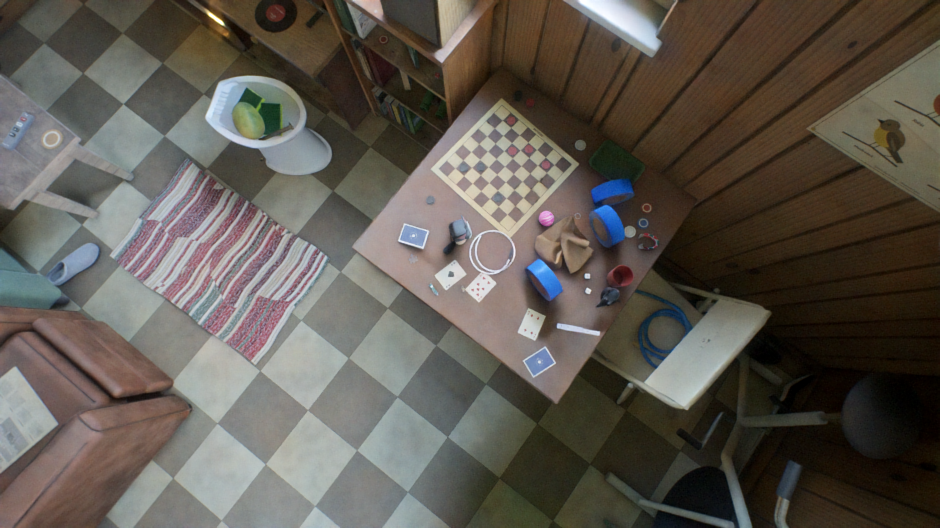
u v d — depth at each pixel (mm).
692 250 1906
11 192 1817
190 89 2364
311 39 1793
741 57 1004
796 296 1687
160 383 1936
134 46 2407
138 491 2024
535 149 1540
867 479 1529
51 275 2163
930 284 1209
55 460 1482
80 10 2444
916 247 1136
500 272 1470
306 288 2173
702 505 1657
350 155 2302
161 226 2230
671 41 1087
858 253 1287
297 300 2163
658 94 1264
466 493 2024
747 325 1384
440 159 1534
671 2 1093
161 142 2313
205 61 2392
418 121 2176
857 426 1252
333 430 2070
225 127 1962
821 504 1619
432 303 1452
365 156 2301
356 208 2253
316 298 2175
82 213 2160
